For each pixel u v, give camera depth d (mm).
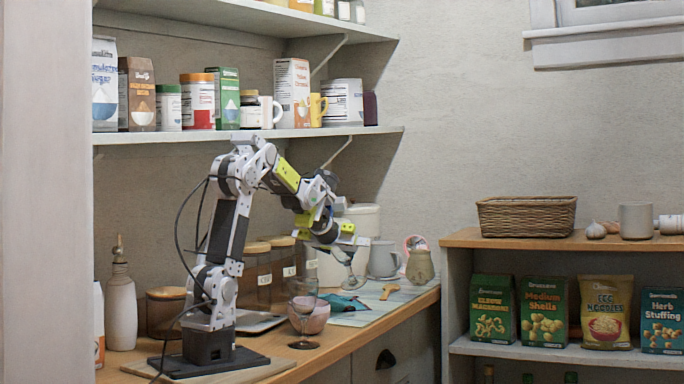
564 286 1929
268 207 2294
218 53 2174
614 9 2202
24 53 943
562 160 2176
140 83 1594
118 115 1567
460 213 2347
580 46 2169
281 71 2100
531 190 2221
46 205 941
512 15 2324
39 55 962
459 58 2414
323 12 2249
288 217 2381
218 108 1814
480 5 2391
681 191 1955
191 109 1737
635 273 1977
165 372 1383
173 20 1990
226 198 1589
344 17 2369
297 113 2081
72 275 960
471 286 2087
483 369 2202
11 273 884
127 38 1875
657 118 2022
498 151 2299
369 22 2624
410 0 2541
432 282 2153
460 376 2105
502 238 2029
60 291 940
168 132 1517
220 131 1657
